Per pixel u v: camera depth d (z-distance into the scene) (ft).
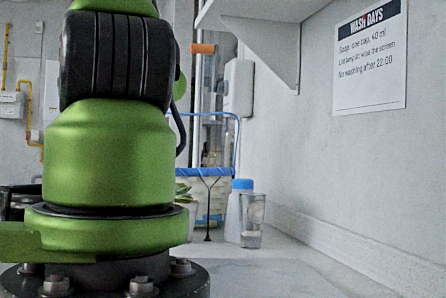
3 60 13.208
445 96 1.592
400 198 1.838
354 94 2.229
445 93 1.593
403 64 1.836
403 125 1.837
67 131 1.084
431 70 1.672
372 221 2.038
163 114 1.217
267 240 2.715
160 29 1.176
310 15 2.776
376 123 2.038
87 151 1.072
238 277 1.779
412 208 1.757
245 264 1.983
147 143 1.119
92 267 1.080
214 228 3.052
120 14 1.196
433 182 1.641
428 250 1.650
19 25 13.300
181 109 10.460
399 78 1.861
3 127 13.228
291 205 3.013
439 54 1.629
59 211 1.122
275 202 3.239
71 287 1.078
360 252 2.025
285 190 3.133
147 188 1.121
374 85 2.050
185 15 10.461
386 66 1.958
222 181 2.860
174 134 1.228
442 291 1.487
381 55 1.999
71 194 1.076
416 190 1.738
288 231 2.901
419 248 1.702
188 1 10.474
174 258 1.437
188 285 1.162
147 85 1.148
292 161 3.026
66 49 1.072
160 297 1.060
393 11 1.912
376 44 2.041
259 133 3.766
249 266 1.952
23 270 1.194
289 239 2.765
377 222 1.998
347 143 2.297
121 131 1.085
